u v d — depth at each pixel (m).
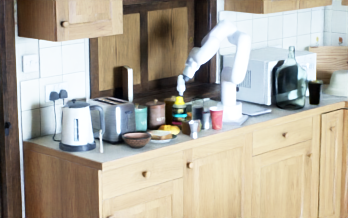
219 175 5.051
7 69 4.683
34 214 4.842
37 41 4.802
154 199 4.722
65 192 4.630
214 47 5.018
